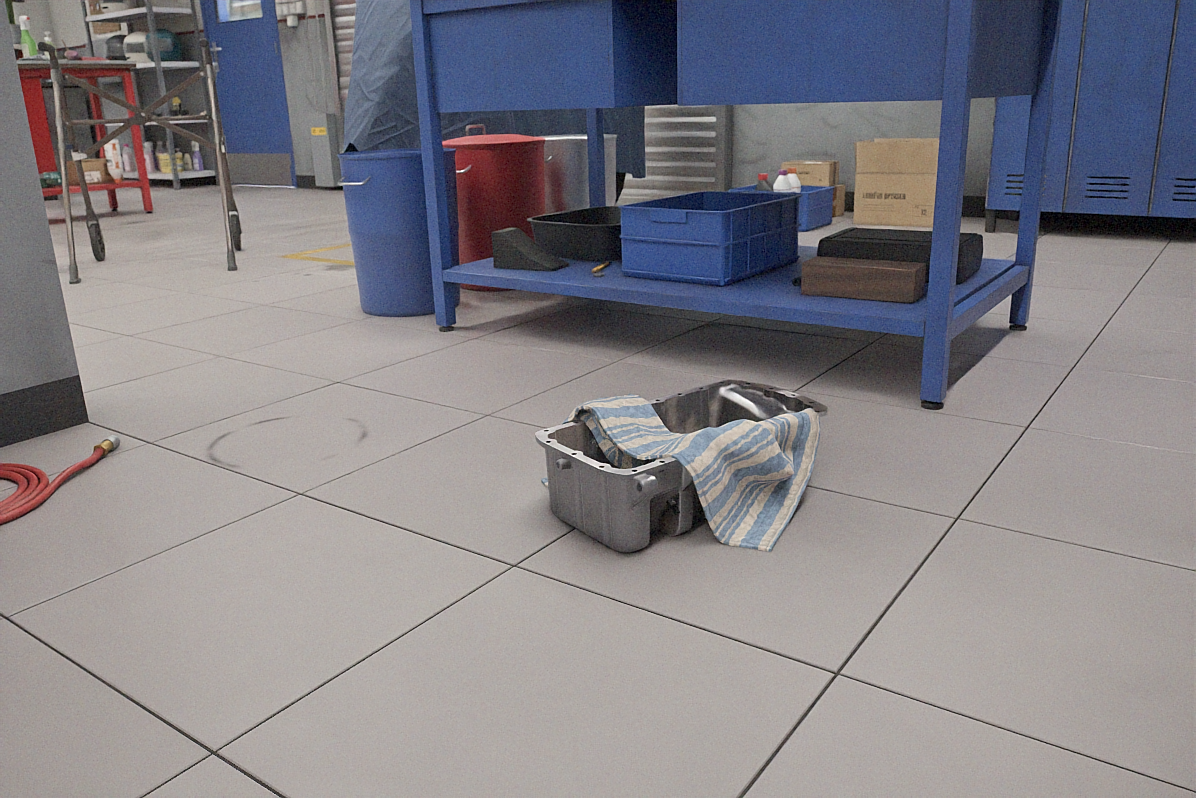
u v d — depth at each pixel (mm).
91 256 4105
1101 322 2397
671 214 2147
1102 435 1630
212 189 7401
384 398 1971
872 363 2104
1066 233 3838
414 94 3595
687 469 1234
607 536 1267
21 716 960
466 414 1852
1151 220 3961
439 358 2263
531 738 906
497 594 1172
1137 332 2290
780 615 1104
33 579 1246
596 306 2768
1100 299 2653
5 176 1686
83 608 1169
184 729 934
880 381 1973
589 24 2025
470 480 1528
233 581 1226
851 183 4682
